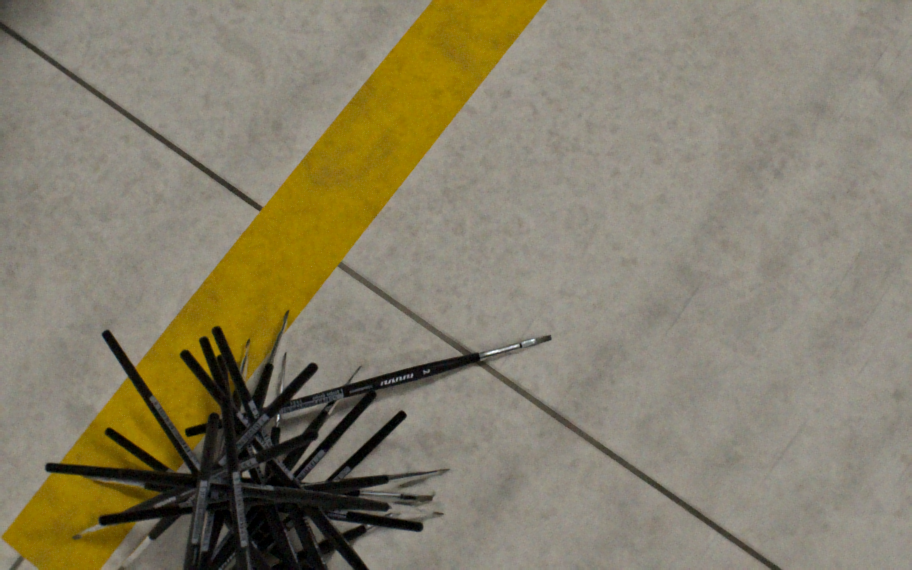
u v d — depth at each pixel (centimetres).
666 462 67.5
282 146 73.2
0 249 72.1
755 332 69.3
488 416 68.6
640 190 71.7
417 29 74.8
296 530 63.1
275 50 74.9
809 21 74.2
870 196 71.1
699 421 68.1
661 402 68.4
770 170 71.8
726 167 71.9
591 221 71.3
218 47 75.1
